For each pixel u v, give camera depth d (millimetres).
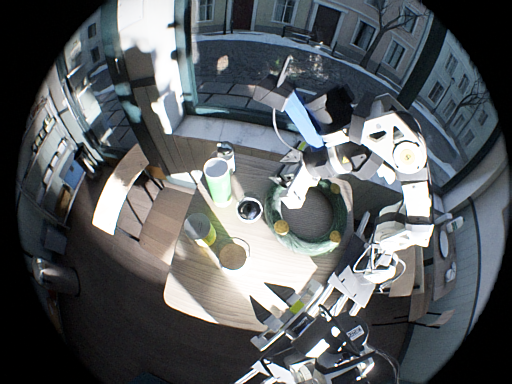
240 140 839
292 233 496
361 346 115
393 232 225
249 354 811
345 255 498
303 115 187
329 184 591
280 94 166
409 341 676
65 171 795
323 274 488
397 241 217
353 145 182
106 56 282
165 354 667
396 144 124
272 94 167
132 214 1181
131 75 447
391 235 223
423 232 162
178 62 573
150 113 676
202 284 432
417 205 154
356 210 1174
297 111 183
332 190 573
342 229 513
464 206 647
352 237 532
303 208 591
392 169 165
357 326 141
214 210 548
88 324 464
